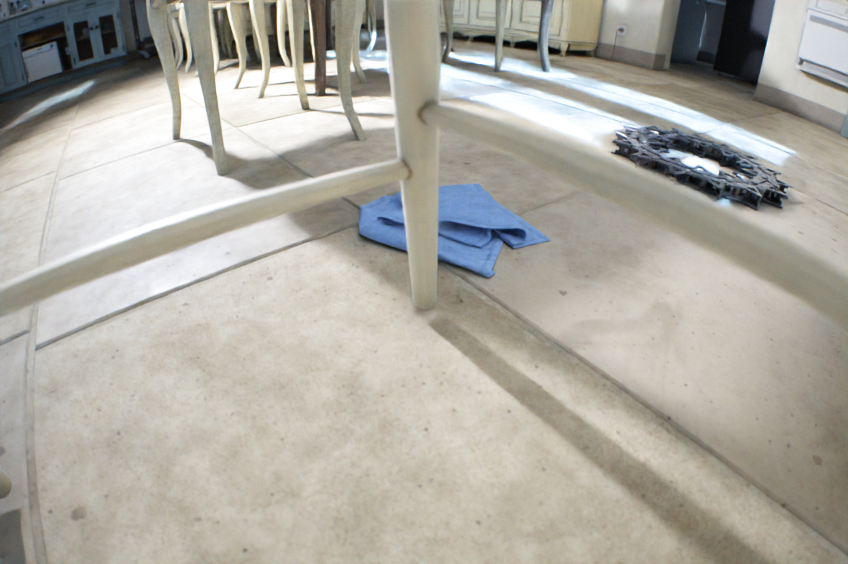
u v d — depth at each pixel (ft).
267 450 1.129
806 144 4.782
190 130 3.793
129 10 12.421
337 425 1.212
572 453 1.147
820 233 2.396
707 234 0.532
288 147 3.196
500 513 1.007
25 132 4.902
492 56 8.481
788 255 0.453
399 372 1.386
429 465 1.118
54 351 1.369
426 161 1.076
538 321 1.599
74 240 2.064
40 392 1.202
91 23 10.804
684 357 1.448
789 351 1.465
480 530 0.971
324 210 2.296
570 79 6.439
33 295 0.656
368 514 0.998
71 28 10.419
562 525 0.976
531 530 0.969
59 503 0.902
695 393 1.311
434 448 1.161
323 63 4.604
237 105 4.595
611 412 1.261
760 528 0.912
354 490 1.050
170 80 3.189
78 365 1.324
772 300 1.743
